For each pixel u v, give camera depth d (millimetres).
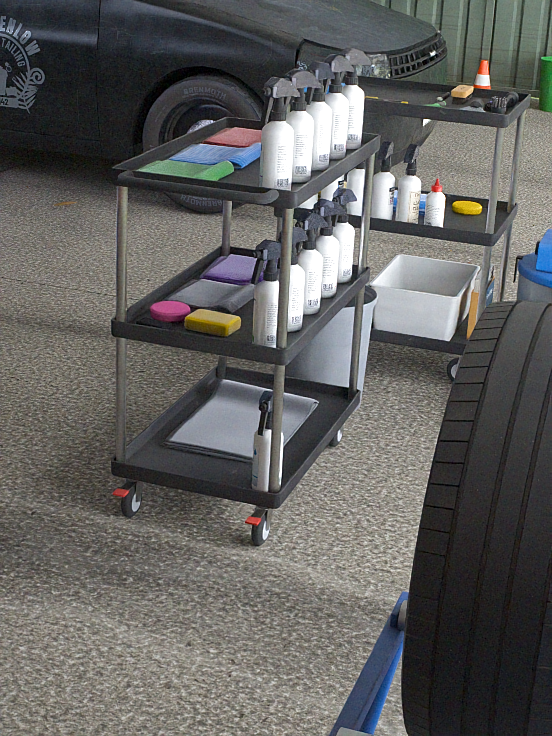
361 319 3638
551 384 1540
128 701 2568
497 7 9419
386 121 5912
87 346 4387
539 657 1474
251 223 5957
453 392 1557
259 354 2984
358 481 3537
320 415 3626
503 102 3883
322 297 3411
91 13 5905
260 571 3065
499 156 3913
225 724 2515
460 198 4441
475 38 9546
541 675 1483
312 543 3204
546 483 1472
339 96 3235
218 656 2730
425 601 1506
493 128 8460
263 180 2890
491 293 4356
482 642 1489
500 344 1594
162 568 3055
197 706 2565
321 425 3563
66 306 4757
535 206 6542
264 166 2877
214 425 3498
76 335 4481
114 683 2621
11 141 6306
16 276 5058
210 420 3526
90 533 3193
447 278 4517
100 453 3618
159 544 3160
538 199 6686
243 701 2588
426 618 1509
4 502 3319
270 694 2614
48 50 6014
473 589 1480
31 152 7114
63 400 3950
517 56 9504
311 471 3580
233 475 3249
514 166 4314
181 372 4211
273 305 2986
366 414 3968
